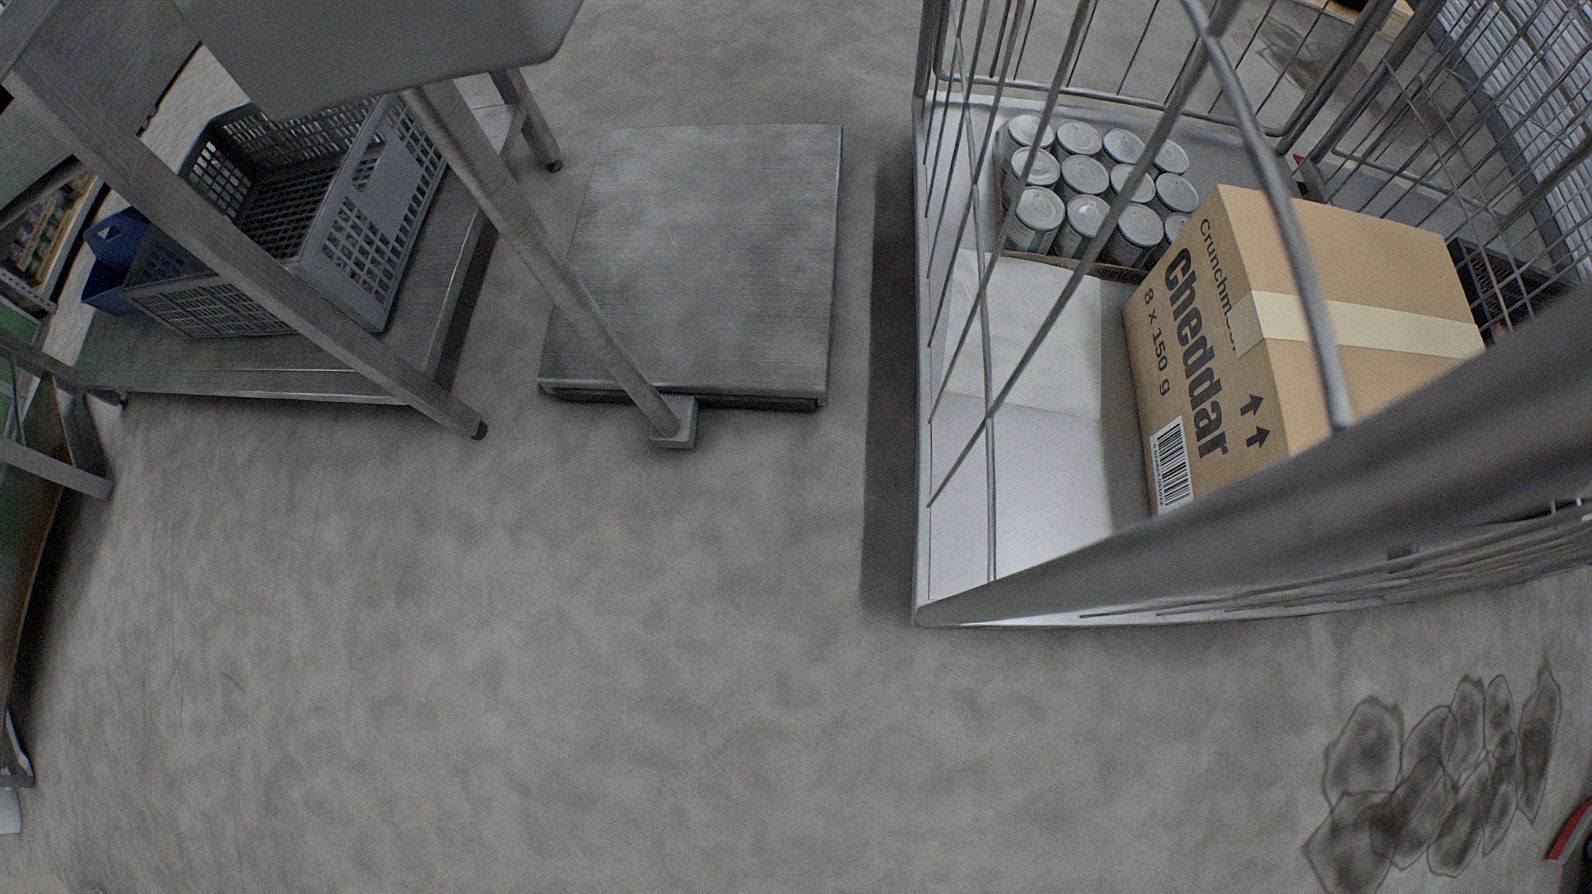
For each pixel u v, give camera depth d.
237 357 0.790
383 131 0.712
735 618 0.838
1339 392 0.092
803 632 0.830
